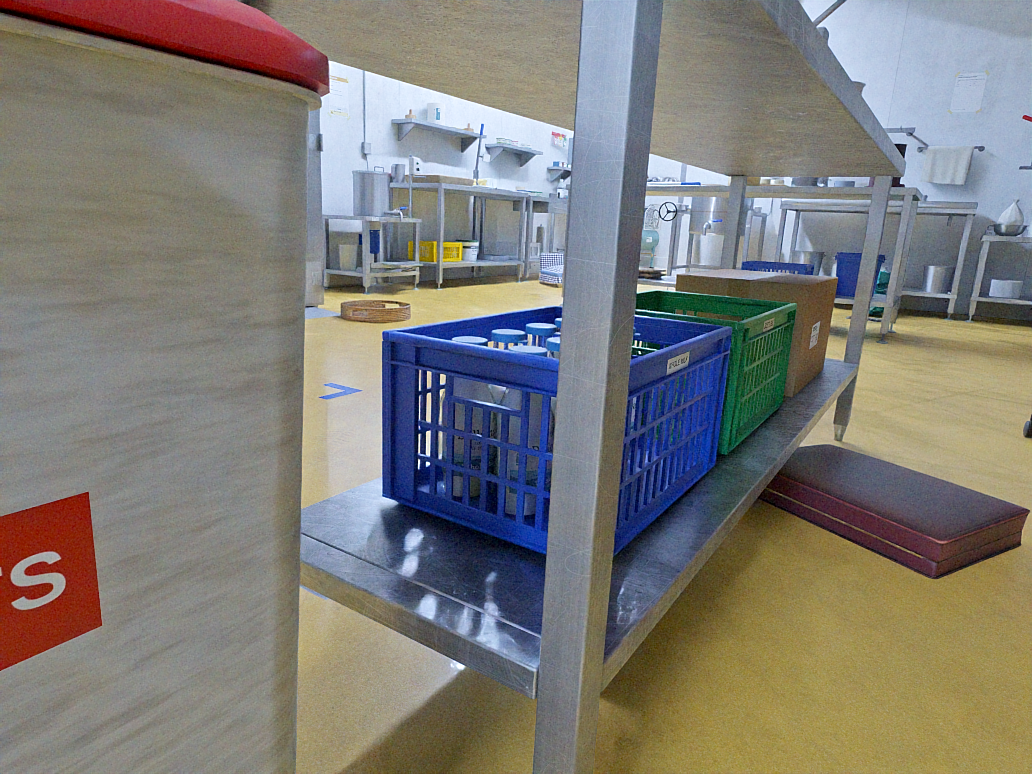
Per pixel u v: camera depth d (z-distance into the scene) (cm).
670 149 143.7
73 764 27.5
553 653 52.2
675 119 104.5
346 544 72.4
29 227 22.3
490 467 82.3
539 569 69.1
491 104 98.8
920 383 284.0
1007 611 110.0
